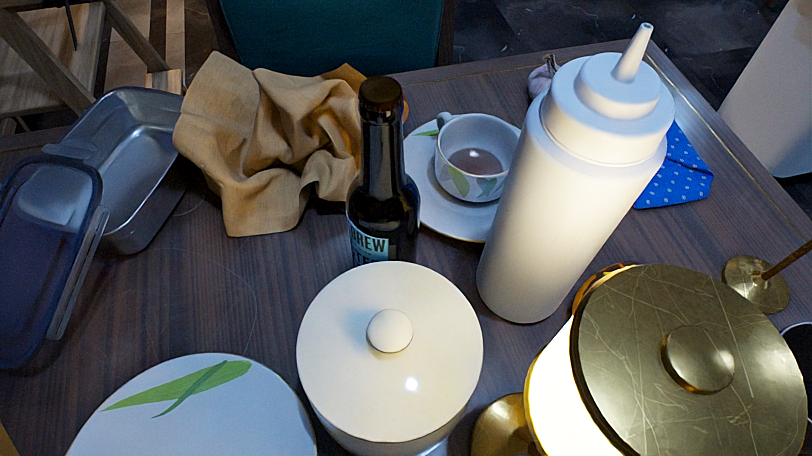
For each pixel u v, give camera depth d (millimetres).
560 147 256
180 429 358
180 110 504
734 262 462
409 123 561
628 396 156
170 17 1902
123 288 430
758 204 513
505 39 1897
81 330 407
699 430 150
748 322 173
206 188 497
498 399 377
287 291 435
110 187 491
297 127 440
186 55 1772
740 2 2127
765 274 438
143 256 450
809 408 372
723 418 152
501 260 361
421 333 296
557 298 381
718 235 488
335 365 285
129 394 366
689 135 568
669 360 158
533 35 1919
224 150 471
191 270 443
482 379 397
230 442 355
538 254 323
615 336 168
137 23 1873
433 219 466
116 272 439
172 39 1823
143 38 1233
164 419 362
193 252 454
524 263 340
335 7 739
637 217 497
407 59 863
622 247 475
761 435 151
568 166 253
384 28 789
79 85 885
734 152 555
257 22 744
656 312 173
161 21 1886
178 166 460
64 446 356
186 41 1819
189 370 379
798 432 152
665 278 182
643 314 172
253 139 464
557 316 431
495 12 2001
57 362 391
